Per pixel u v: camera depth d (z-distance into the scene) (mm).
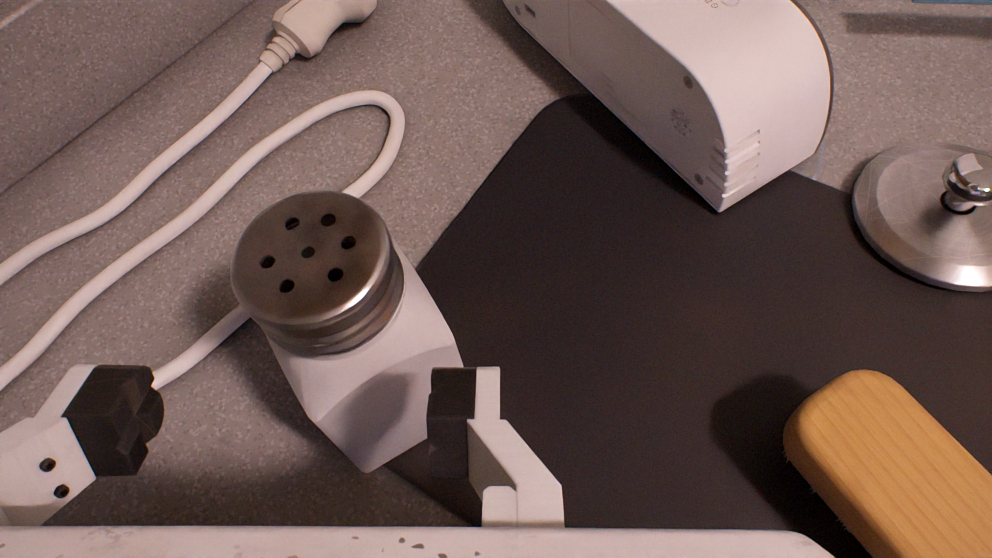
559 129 311
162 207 312
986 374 244
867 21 328
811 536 224
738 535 110
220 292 288
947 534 189
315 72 343
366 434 218
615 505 233
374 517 240
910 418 205
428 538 109
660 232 282
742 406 246
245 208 308
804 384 247
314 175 313
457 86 331
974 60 312
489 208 294
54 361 280
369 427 216
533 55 336
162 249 301
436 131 319
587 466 240
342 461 251
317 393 192
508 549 108
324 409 194
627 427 245
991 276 253
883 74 313
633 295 269
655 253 277
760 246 275
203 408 265
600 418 248
